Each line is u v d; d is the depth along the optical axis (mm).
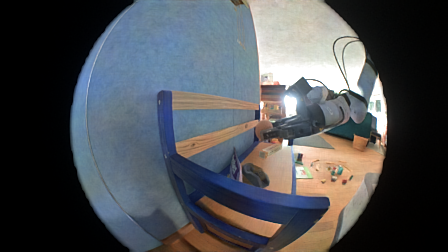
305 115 181
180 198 220
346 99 120
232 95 514
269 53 2453
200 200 239
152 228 135
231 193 104
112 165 98
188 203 220
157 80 191
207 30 280
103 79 60
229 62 454
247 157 538
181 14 152
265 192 96
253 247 139
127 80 121
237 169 190
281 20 909
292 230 62
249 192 99
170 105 178
